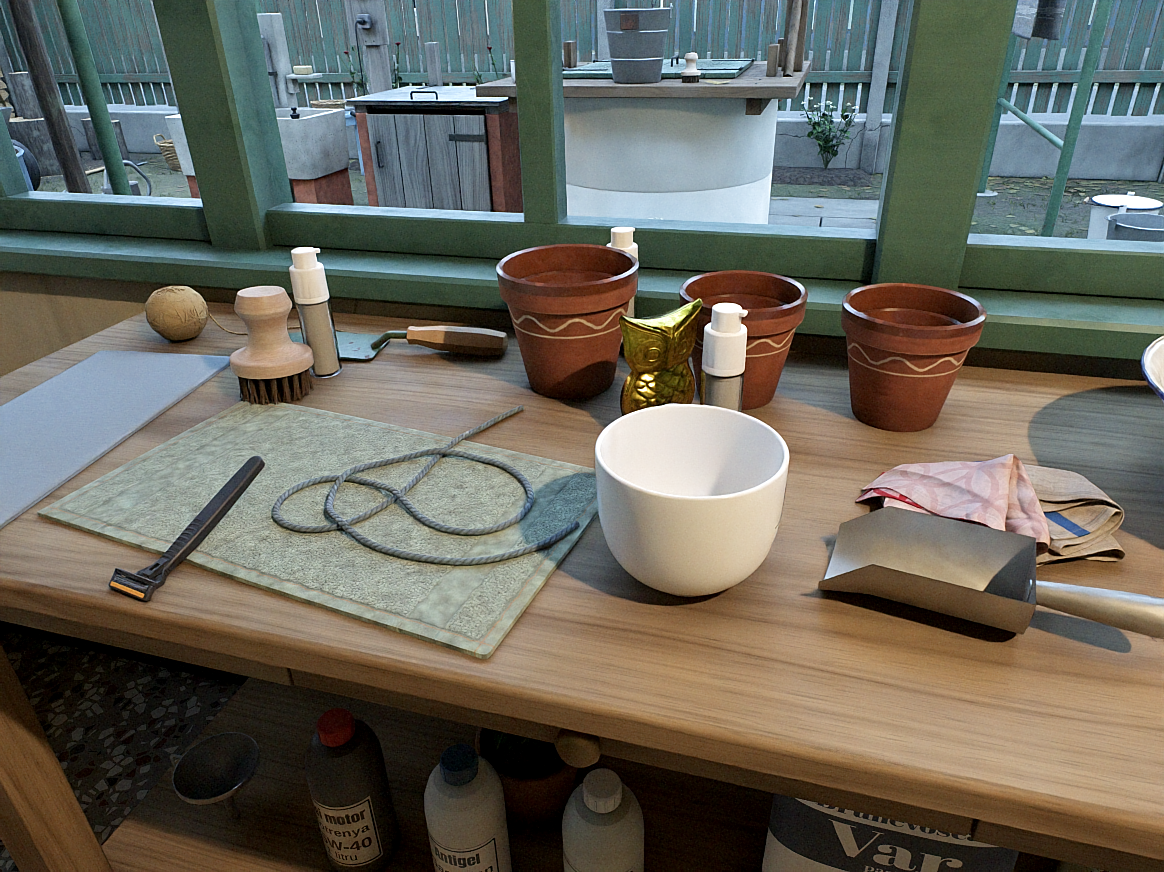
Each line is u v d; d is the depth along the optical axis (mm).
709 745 444
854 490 648
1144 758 417
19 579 573
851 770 423
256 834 1054
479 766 895
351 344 936
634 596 540
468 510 629
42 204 1206
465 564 565
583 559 577
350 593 544
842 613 520
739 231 939
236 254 1091
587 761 521
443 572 562
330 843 970
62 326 1243
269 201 1106
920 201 844
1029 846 503
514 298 754
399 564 571
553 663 488
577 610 529
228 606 542
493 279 965
